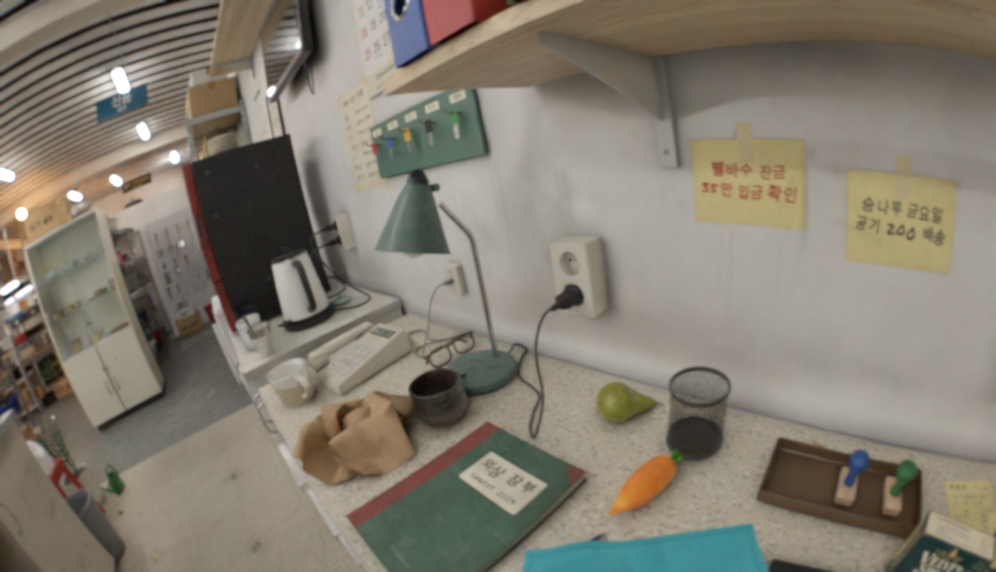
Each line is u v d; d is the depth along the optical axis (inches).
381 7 27.96
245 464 64.93
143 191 198.37
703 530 13.25
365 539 15.43
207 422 81.62
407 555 14.45
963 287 8.15
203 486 57.90
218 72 63.35
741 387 19.21
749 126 14.15
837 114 10.88
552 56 13.98
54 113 50.39
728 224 16.87
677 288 20.34
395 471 20.89
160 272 155.96
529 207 26.03
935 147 7.72
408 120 30.95
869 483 11.12
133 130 108.00
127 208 136.29
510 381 27.98
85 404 73.40
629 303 23.14
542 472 18.29
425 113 29.04
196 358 128.94
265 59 46.79
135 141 121.28
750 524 12.58
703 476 16.11
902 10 4.25
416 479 19.16
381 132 34.74
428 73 13.27
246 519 50.32
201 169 38.14
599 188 21.58
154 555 38.35
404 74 13.89
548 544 14.80
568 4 8.17
